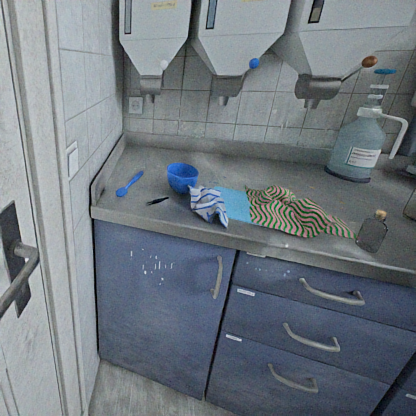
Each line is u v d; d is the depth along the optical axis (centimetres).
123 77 115.1
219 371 78.2
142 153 112.5
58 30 44.2
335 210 67.2
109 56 84.4
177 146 115.7
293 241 55.9
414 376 56.5
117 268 78.4
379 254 51.8
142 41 80.4
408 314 52.4
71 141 54.5
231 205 69.7
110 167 89.1
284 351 66.8
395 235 57.3
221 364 76.8
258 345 69.2
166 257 70.0
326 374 64.6
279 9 65.4
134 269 76.0
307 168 93.9
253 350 70.4
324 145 96.2
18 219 36.9
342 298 52.8
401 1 57.2
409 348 54.7
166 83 109.2
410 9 57.2
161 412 90.8
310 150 97.1
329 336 60.6
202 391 84.4
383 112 86.6
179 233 63.2
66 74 49.2
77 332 64.6
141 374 93.4
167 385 90.1
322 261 52.8
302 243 55.2
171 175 75.0
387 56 81.4
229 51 73.8
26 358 42.4
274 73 93.9
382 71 74.4
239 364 74.2
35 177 39.4
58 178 47.2
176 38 76.5
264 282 61.8
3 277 34.2
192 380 84.3
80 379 71.6
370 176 86.6
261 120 101.0
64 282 54.5
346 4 60.6
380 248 53.4
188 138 112.5
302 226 59.2
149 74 86.2
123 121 122.8
